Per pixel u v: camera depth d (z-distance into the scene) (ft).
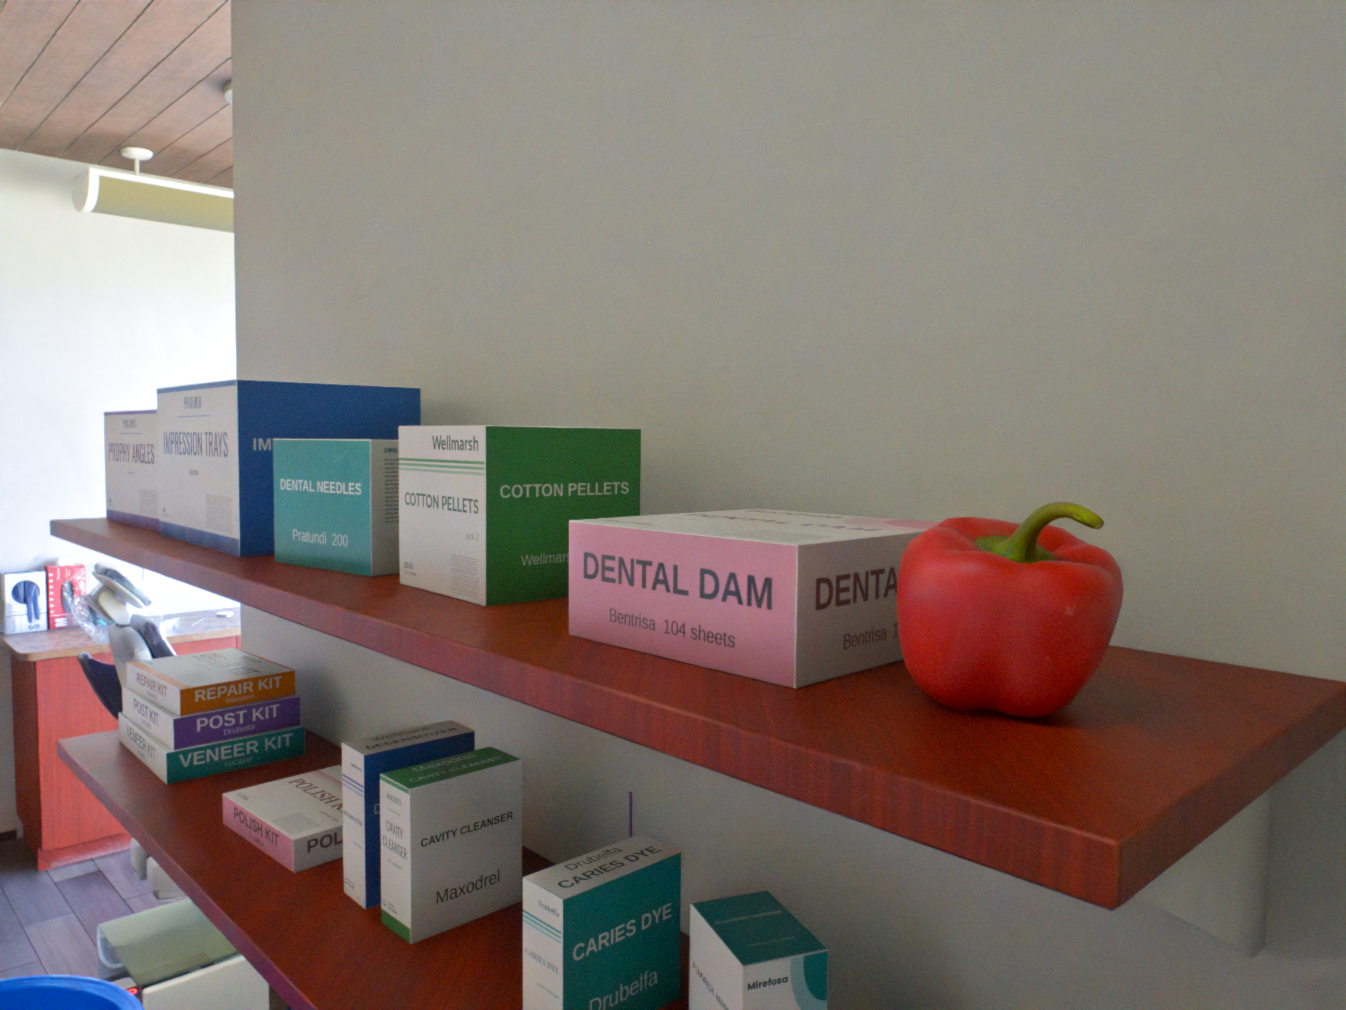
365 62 3.491
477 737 3.097
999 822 0.897
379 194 3.447
